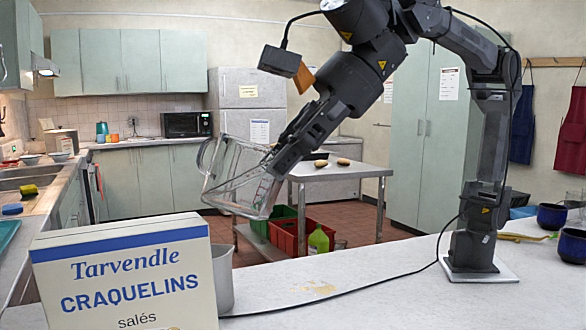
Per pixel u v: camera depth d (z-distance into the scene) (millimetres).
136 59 3777
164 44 3864
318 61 5120
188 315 446
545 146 2994
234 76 3978
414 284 752
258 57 4718
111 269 385
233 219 3309
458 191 3310
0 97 2652
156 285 416
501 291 727
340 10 386
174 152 4027
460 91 3092
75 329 380
